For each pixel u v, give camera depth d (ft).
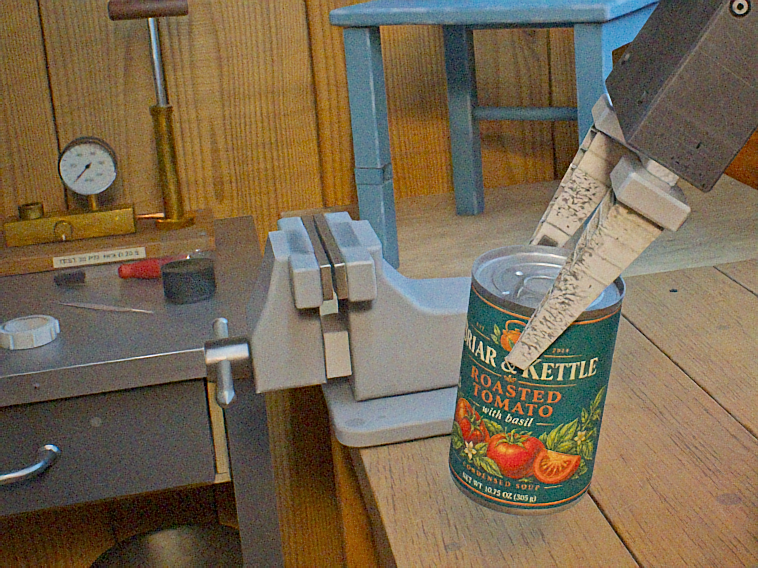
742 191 5.295
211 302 4.173
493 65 5.507
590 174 1.837
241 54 5.200
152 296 4.274
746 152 5.504
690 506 2.359
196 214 5.139
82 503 3.871
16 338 3.797
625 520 2.320
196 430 3.855
